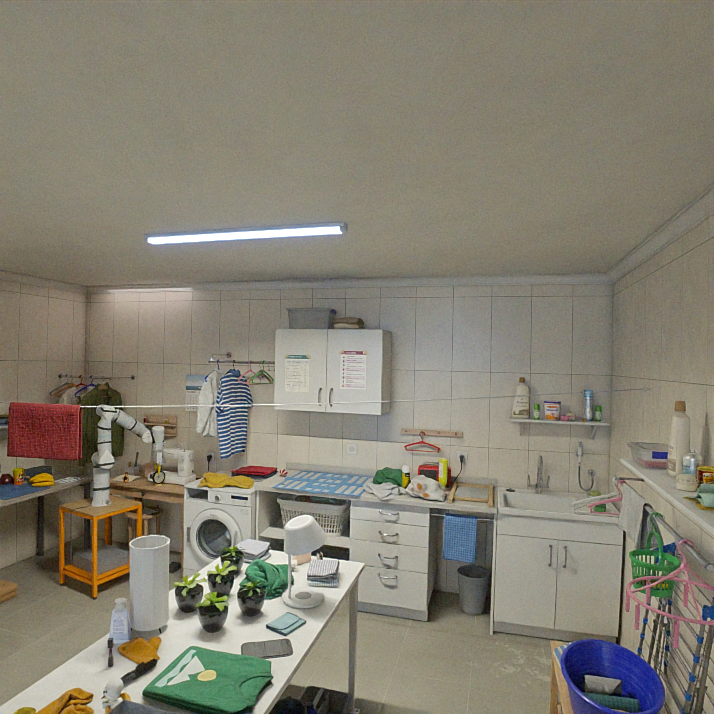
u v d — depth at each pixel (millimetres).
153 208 2330
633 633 2896
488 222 2453
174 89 1274
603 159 1648
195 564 3938
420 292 4131
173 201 2221
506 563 3361
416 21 996
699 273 2103
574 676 2126
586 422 3614
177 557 4602
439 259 3375
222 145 1622
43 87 1257
